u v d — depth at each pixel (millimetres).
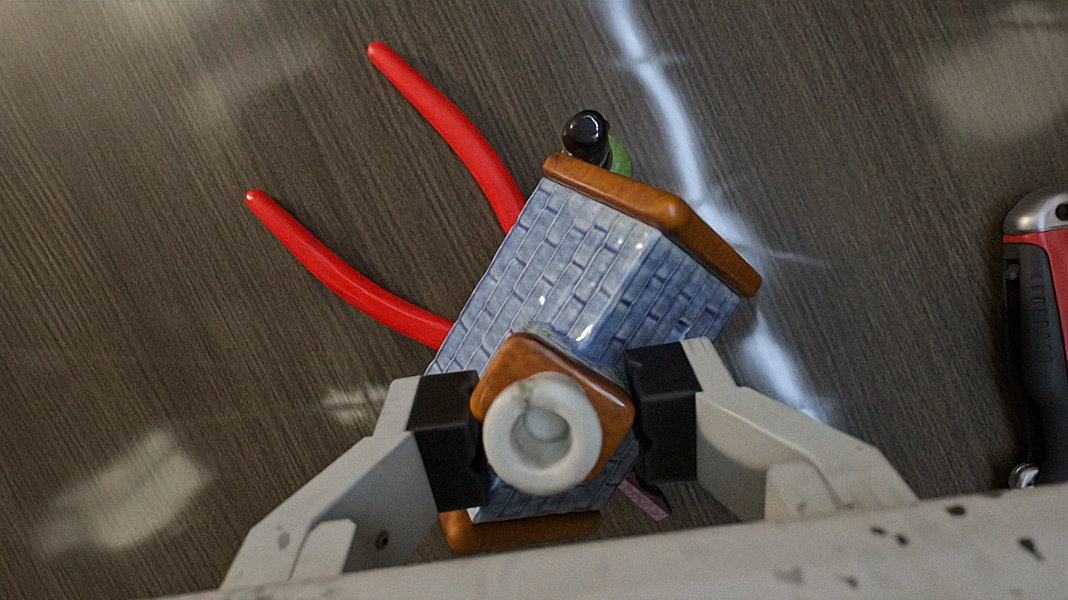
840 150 200
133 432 236
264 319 226
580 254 110
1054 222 179
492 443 72
